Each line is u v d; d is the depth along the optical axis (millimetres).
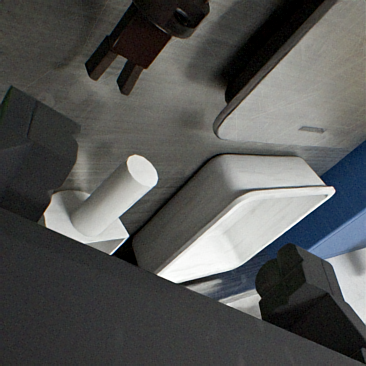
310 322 142
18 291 62
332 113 404
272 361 87
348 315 137
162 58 286
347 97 390
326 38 300
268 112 348
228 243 606
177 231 458
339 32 301
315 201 536
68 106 283
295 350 94
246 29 300
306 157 546
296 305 141
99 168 358
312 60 314
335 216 657
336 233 681
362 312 850
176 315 78
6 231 66
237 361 81
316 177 516
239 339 85
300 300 140
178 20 216
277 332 94
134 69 244
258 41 316
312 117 391
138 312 73
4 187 100
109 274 74
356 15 293
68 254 71
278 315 143
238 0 274
